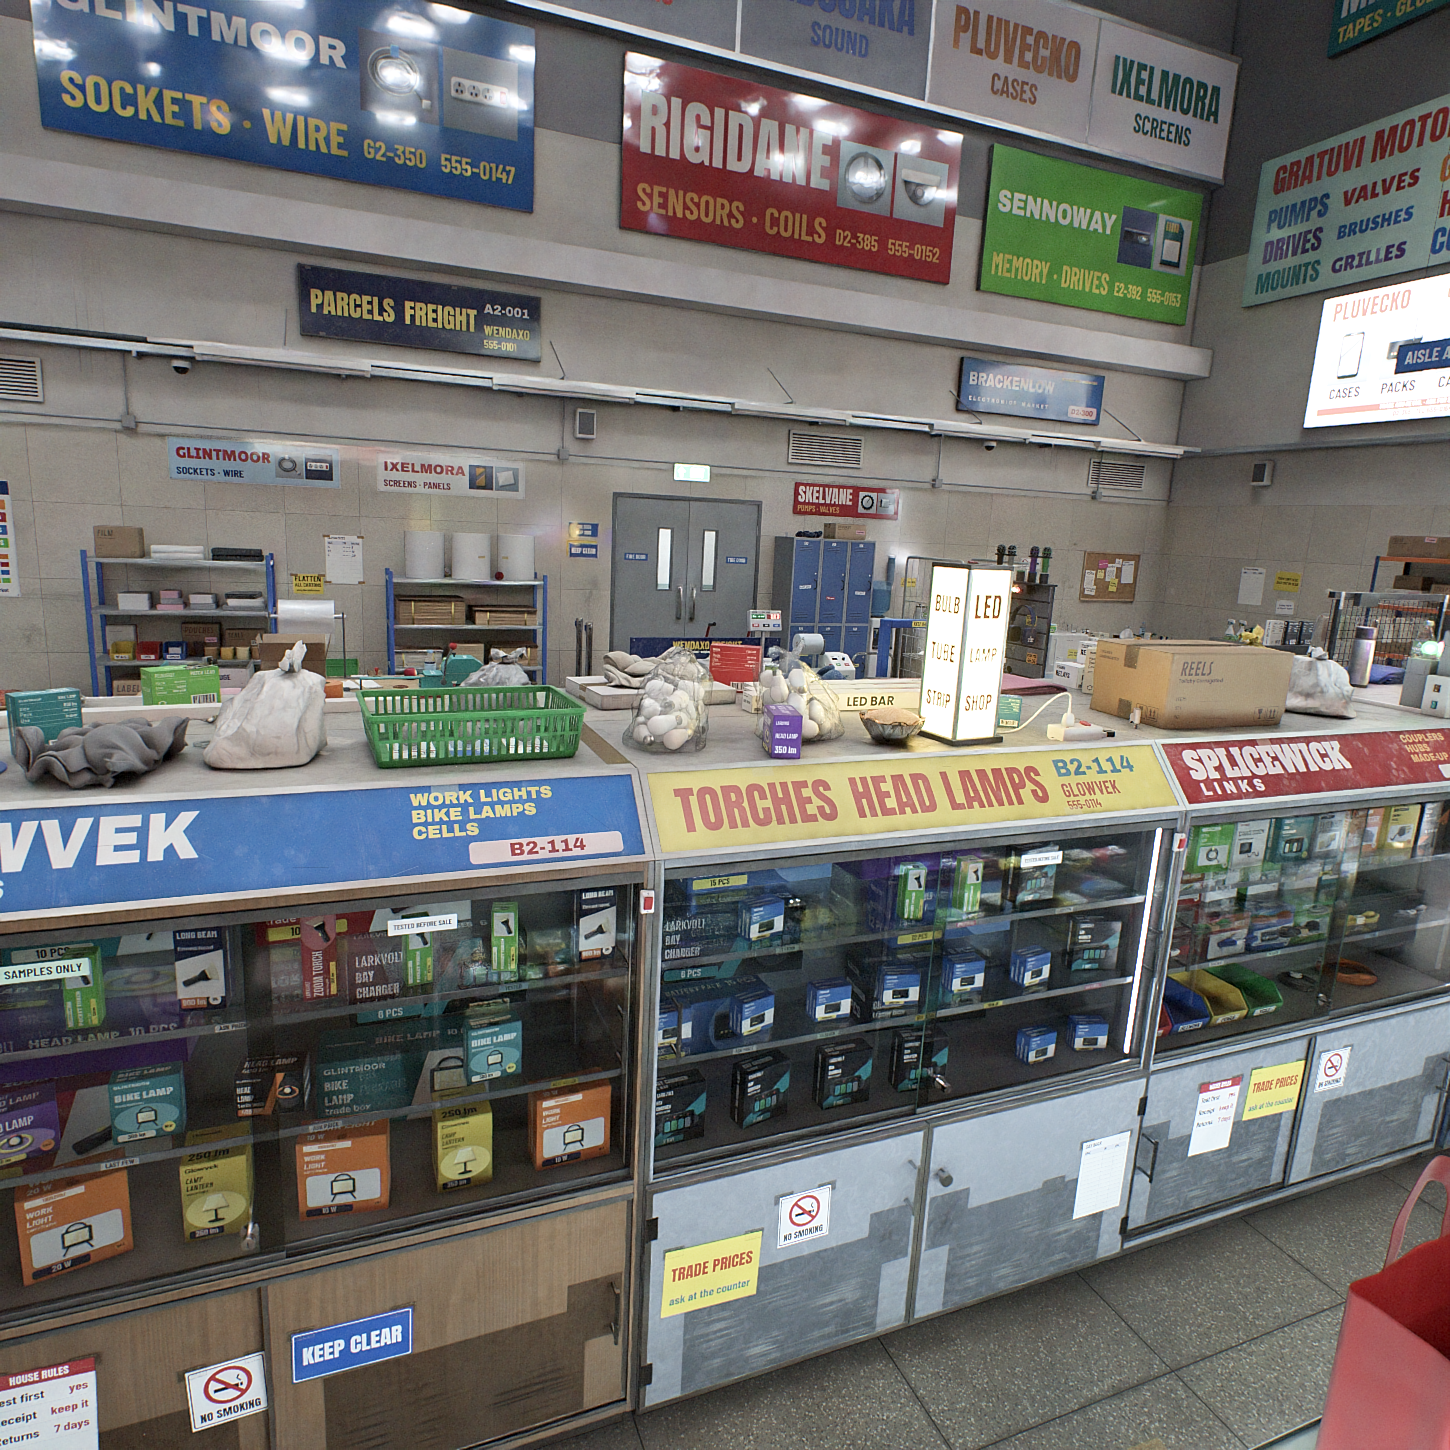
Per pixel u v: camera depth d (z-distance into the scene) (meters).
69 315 7.165
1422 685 2.855
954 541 10.621
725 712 2.329
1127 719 2.500
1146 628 11.994
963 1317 2.264
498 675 2.107
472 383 8.166
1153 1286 2.388
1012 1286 2.253
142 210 6.923
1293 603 10.209
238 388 7.682
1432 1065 2.808
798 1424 1.971
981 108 9.500
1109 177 10.330
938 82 9.270
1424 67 8.828
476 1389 1.768
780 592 9.678
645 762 1.800
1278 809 2.291
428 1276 1.681
